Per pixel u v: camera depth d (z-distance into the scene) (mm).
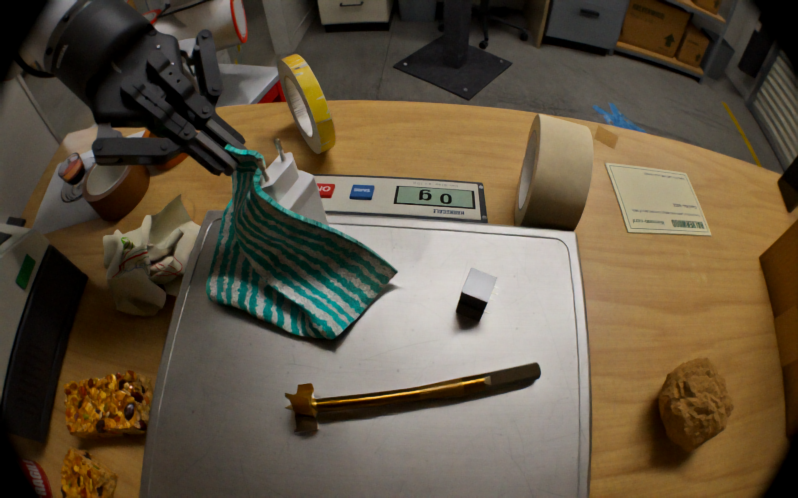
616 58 2144
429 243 325
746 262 369
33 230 272
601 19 1848
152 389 318
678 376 264
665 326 338
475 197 381
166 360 276
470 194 384
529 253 318
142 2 2057
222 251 320
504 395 262
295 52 2142
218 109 517
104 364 327
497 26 2271
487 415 256
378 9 2024
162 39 209
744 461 248
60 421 287
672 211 406
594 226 399
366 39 2178
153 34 204
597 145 462
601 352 330
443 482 233
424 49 2074
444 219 359
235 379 270
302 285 287
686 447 246
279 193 249
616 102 1881
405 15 2252
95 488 231
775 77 1583
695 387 241
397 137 467
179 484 225
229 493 226
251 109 510
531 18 2189
